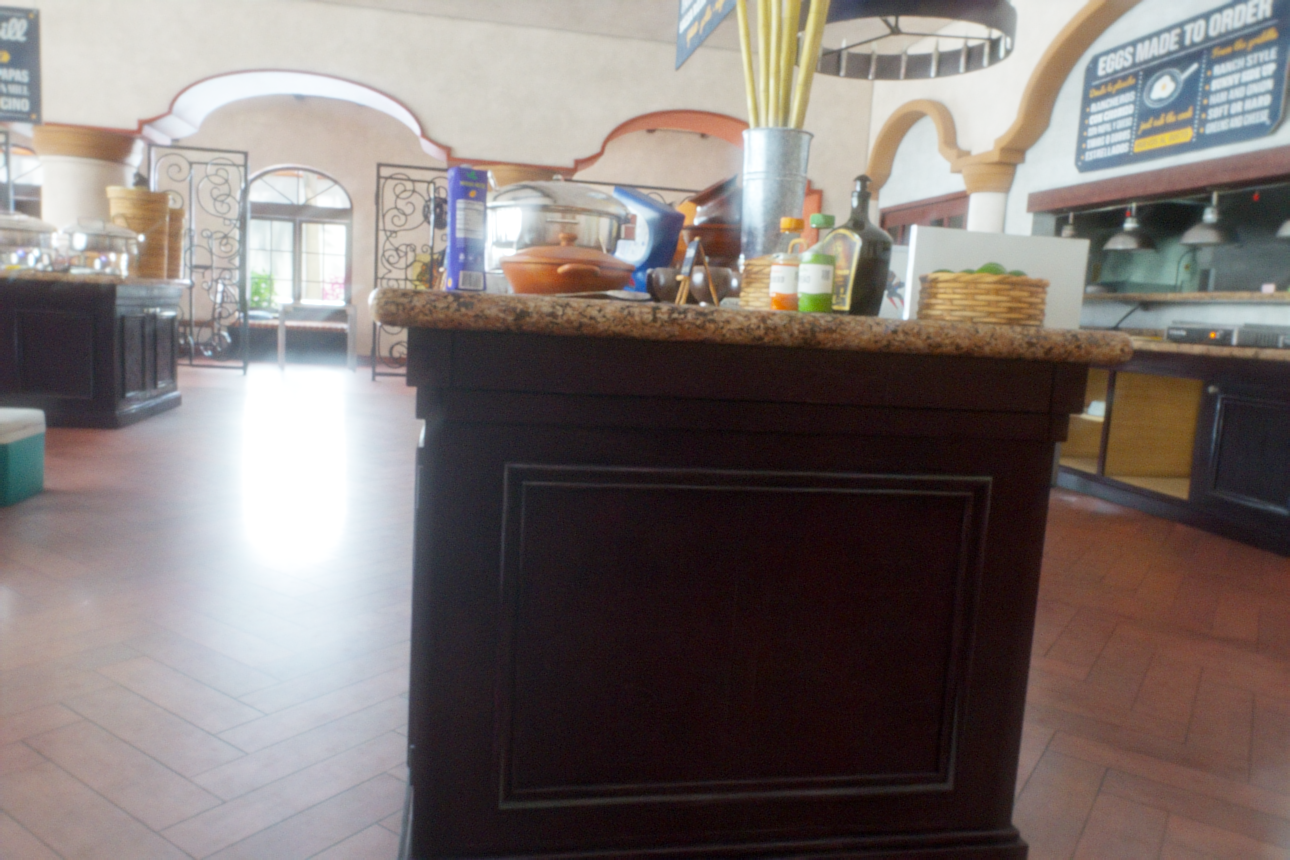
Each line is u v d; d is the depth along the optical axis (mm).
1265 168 4974
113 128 8455
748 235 2701
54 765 1731
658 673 1371
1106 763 1995
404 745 1889
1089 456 6030
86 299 5480
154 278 6074
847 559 1403
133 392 5885
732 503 1357
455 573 1295
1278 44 4888
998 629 1467
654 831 1404
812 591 1399
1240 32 5134
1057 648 2705
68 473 4281
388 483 4487
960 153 7768
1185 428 5348
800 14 5024
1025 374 1388
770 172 2638
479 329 1199
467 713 1326
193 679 2142
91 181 8560
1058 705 2291
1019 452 1432
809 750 1434
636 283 2808
